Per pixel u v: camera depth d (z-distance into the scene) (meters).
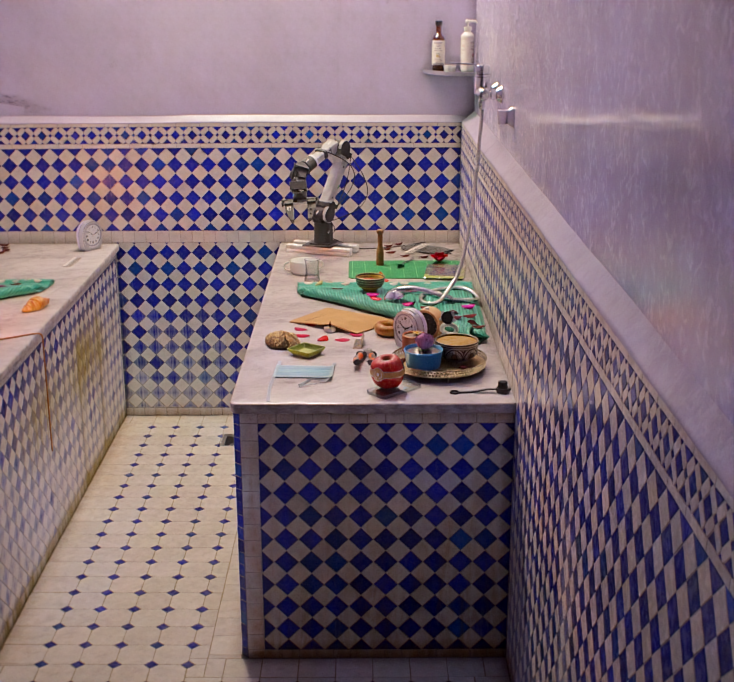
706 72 1.615
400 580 3.427
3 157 5.103
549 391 2.709
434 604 3.451
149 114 5.080
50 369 4.129
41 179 5.133
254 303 5.302
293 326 3.972
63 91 5.048
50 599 3.828
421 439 3.301
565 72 2.762
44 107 5.067
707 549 1.495
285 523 3.373
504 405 3.258
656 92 1.896
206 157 5.112
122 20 4.965
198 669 3.441
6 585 3.601
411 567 3.416
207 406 5.442
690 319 1.705
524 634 3.089
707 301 1.619
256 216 5.188
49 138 5.081
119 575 3.985
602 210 2.339
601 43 2.337
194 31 4.981
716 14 1.565
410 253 5.022
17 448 3.727
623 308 2.092
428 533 3.385
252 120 5.071
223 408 5.445
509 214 3.461
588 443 2.252
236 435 3.307
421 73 5.039
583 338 2.328
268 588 3.432
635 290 2.055
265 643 3.485
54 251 5.068
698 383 1.663
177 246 5.224
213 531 4.308
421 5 4.957
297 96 5.063
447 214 5.192
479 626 3.474
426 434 3.297
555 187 2.919
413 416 3.281
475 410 3.261
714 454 1.503
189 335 5.342
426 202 5.175
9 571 3.637
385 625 3.471
